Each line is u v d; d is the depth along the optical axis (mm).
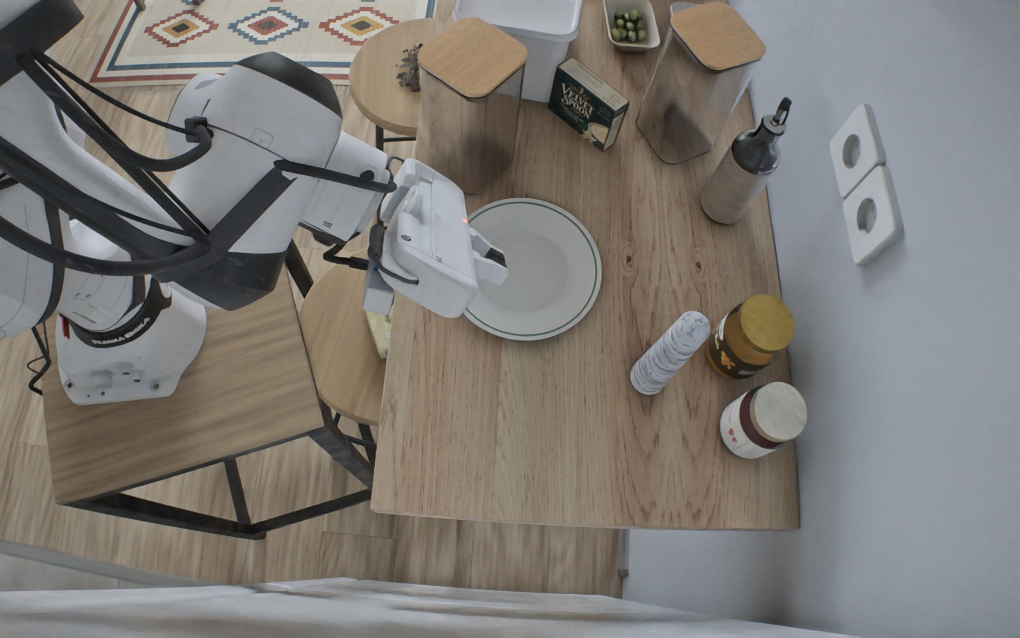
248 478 1609
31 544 1510
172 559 1521
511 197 866
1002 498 400
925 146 519
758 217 866
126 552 1520
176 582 1498
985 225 440
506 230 837
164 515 984
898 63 557
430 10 2230
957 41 468
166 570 1510
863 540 576
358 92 1267
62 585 1476
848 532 606
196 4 2241
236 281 405
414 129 1236
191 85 459
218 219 392
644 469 734
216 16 2221
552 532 1579
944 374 483
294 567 1530
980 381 437
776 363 786
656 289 820
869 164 598
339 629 447
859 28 627
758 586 800
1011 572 382
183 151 477
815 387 716
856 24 632
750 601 816
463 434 746
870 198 604
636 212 862
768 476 732
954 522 448
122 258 608
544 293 807
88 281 554
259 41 2167
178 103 458
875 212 603
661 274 828
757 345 675
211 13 2228
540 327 778
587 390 768
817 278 729
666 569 1207
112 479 726
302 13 2221
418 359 778
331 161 501
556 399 764
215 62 2129
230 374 782
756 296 696
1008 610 380
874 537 558
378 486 721
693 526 710
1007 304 413
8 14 260
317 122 414
